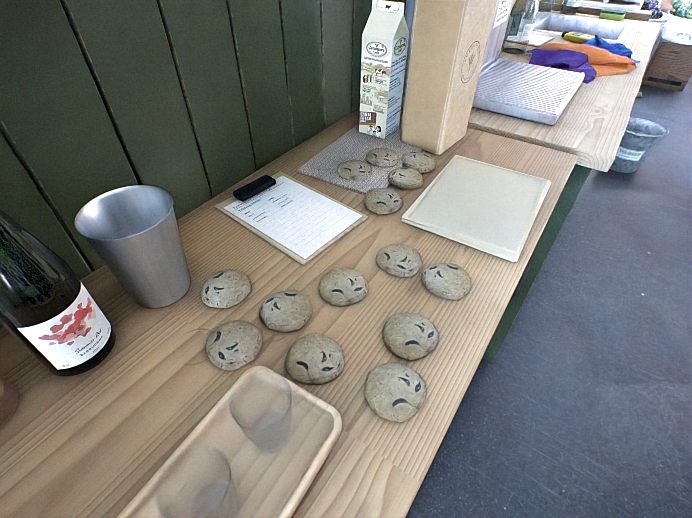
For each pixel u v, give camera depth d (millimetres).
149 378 460
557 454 1249
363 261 607
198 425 398
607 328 1612
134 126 558
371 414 428
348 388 451
